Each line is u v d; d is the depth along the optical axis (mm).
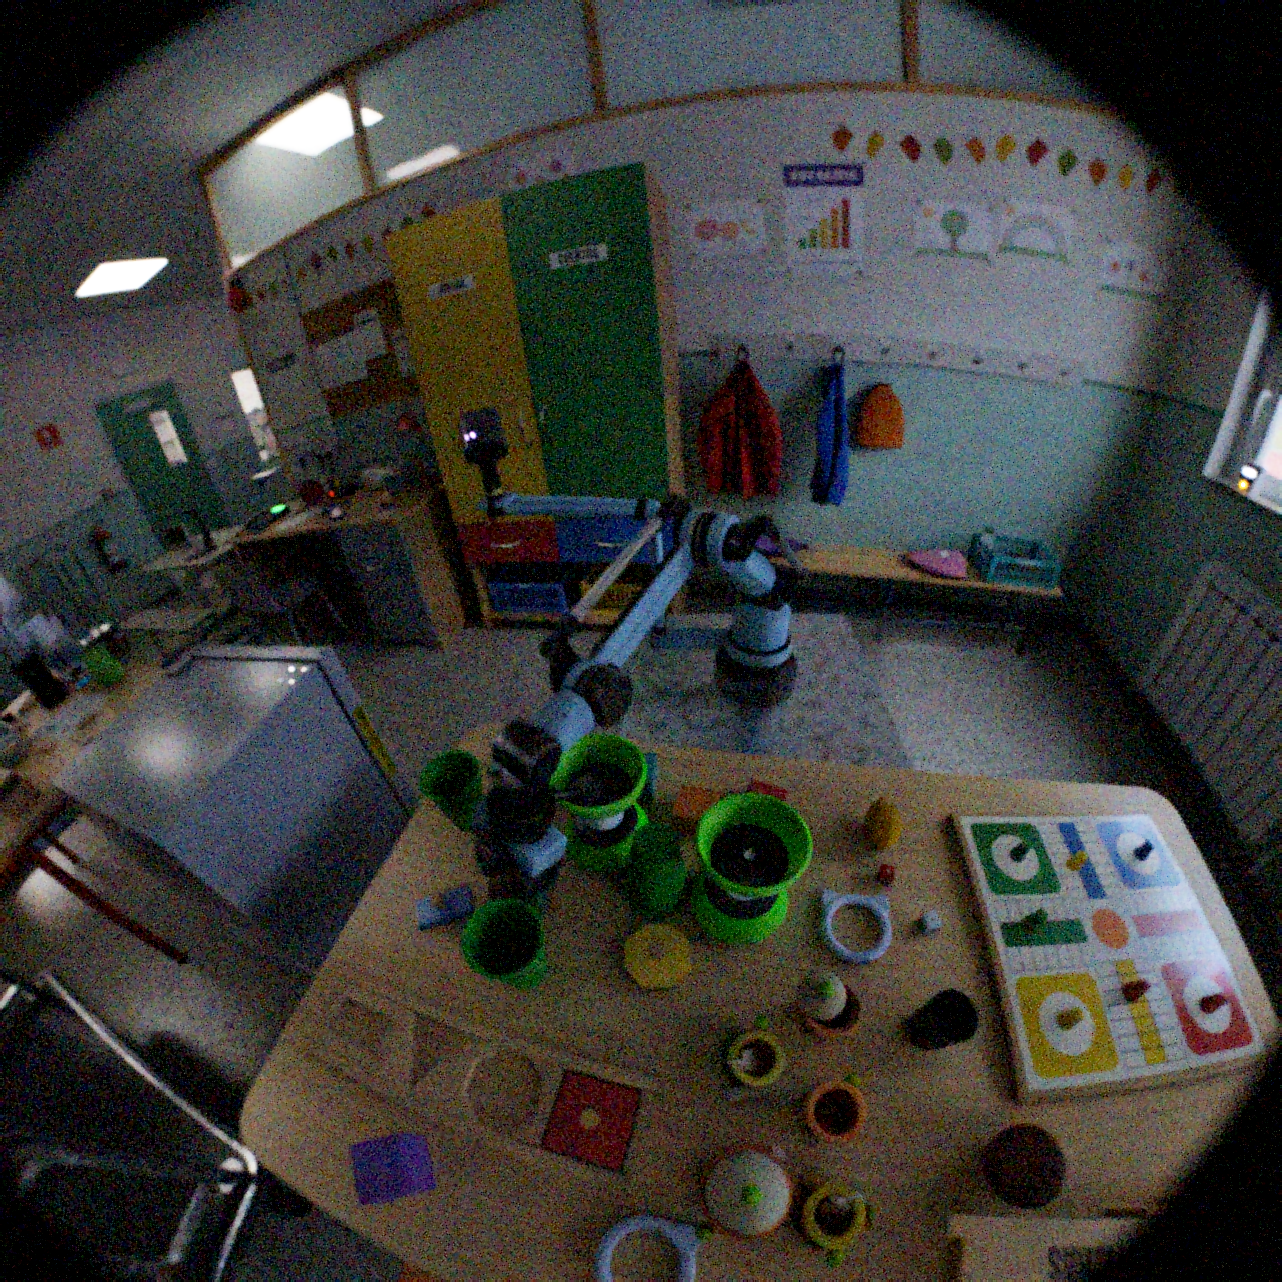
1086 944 363
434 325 1510
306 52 987
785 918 492
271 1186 537
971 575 1704
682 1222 272
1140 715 1354
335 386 2211
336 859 835
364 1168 284
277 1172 306
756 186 1250
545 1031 428
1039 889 429
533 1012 445
